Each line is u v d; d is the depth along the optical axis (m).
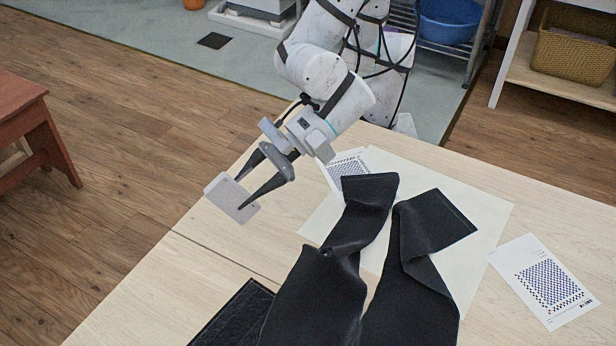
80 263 1.886
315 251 0.969
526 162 2.318
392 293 0.983
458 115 2.582
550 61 2.460
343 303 0.959
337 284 0.960
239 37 3.188
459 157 1.289
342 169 1.253
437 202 1.165
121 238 1.977
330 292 0.960
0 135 1.730
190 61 2.970
